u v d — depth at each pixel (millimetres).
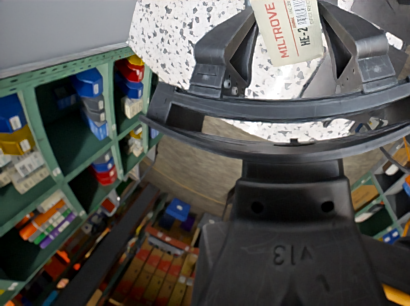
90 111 286
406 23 484
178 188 1124
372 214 720
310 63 498
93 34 276
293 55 124
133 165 510
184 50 488
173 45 487
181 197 1104
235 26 85
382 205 695
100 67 385
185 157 1189
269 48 121
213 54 63
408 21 485
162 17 490
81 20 220
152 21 488
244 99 55
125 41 461
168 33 488
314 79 470
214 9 497
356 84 61
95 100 316
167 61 484
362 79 55
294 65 497
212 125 1235
